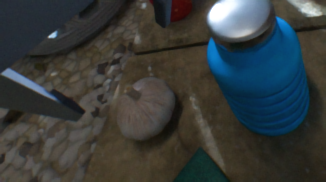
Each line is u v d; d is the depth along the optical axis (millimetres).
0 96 81
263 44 176
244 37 170
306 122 234
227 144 241
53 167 320
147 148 264
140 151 265
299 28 315
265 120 213
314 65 268
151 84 267
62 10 50
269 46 180
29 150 343
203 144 248
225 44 177
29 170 326
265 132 227
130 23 469
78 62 439
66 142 335
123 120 252
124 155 268
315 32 295
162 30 381
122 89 328
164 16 161
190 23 371
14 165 337
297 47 194
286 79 185
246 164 226
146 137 249
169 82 311
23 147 349
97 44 457
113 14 486
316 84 254
